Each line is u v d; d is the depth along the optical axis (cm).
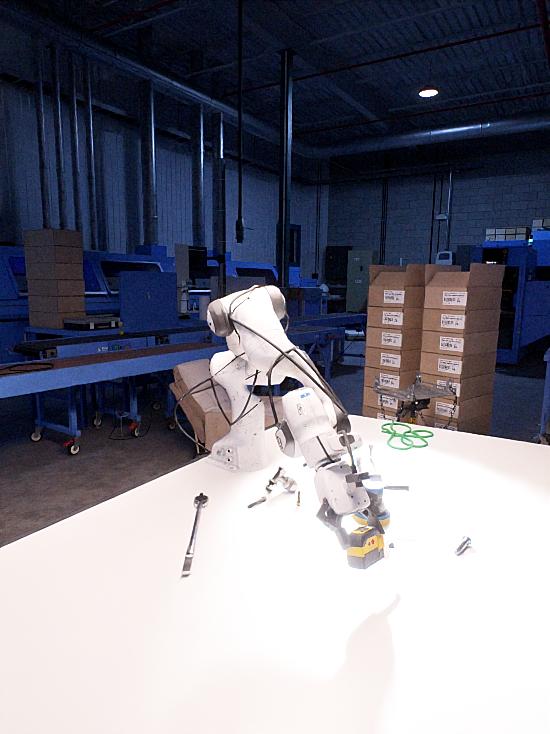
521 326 838.3
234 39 881.2
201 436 369.6
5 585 104.5
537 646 88.5
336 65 966.4
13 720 72.5
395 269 389.6
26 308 616.8
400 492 152.9
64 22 690.9
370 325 373.5
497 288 347.3
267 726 72.0
